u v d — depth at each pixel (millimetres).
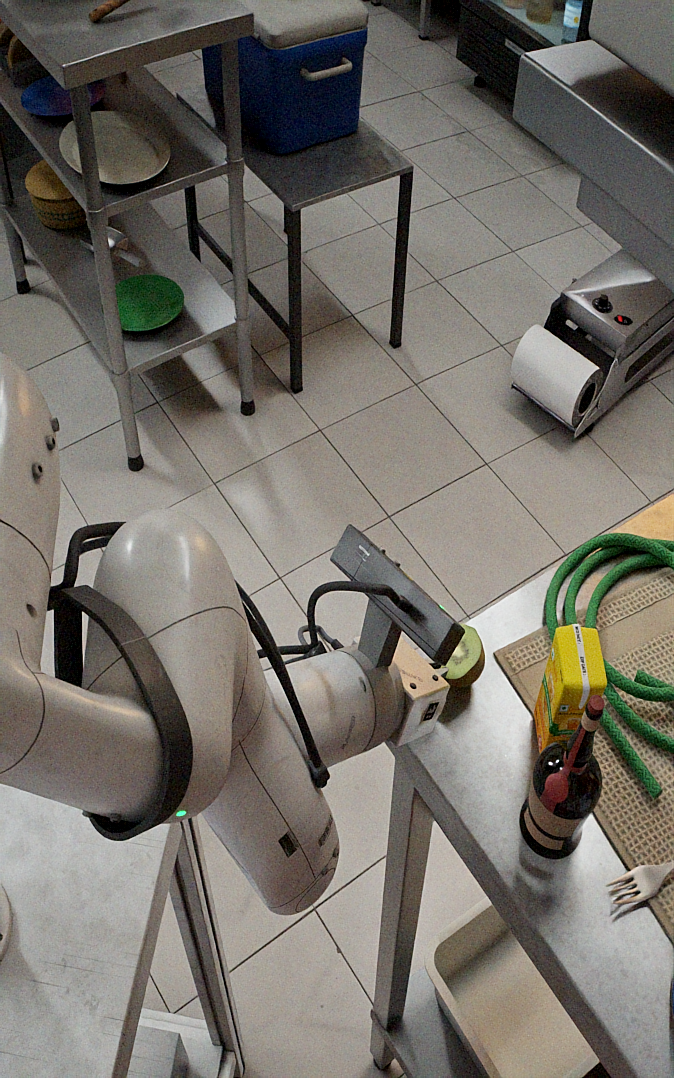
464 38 3191
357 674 725
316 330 2538
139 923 866
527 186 3036
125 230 2280
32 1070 793
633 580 997
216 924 1211
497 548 2227
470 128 3191
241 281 2060
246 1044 1632
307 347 2497
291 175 2069
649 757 891
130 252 2161
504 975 1522
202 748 457
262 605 2070
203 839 1799
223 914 1735
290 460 2286
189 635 461
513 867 825
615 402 2537
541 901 813
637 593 985
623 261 2480
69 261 2199
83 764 422
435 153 3074
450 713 891
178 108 1942
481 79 3347
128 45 1514
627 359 2392
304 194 2034
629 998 782
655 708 918
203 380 2394
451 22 3646
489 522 2263
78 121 1572
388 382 2462
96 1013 823
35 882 871
